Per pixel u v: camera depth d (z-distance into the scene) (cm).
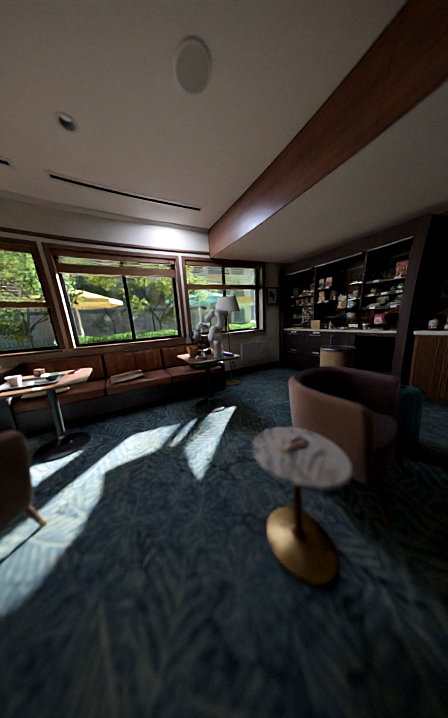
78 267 256.4
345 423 104.8
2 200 222.9
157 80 131.5
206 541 106.2
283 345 405.6
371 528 110.3
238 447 174.1
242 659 76.5
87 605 90.8
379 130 126.0
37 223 234.7
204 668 75.6
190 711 70.7
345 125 139.9
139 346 300.1
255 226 220.5
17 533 121.6
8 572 105.6
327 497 126.0
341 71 138.1
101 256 263.4
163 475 149.1
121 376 262.1
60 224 242.4
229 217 260.1
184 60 124.3
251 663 75.9
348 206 200.6
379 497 111.5
